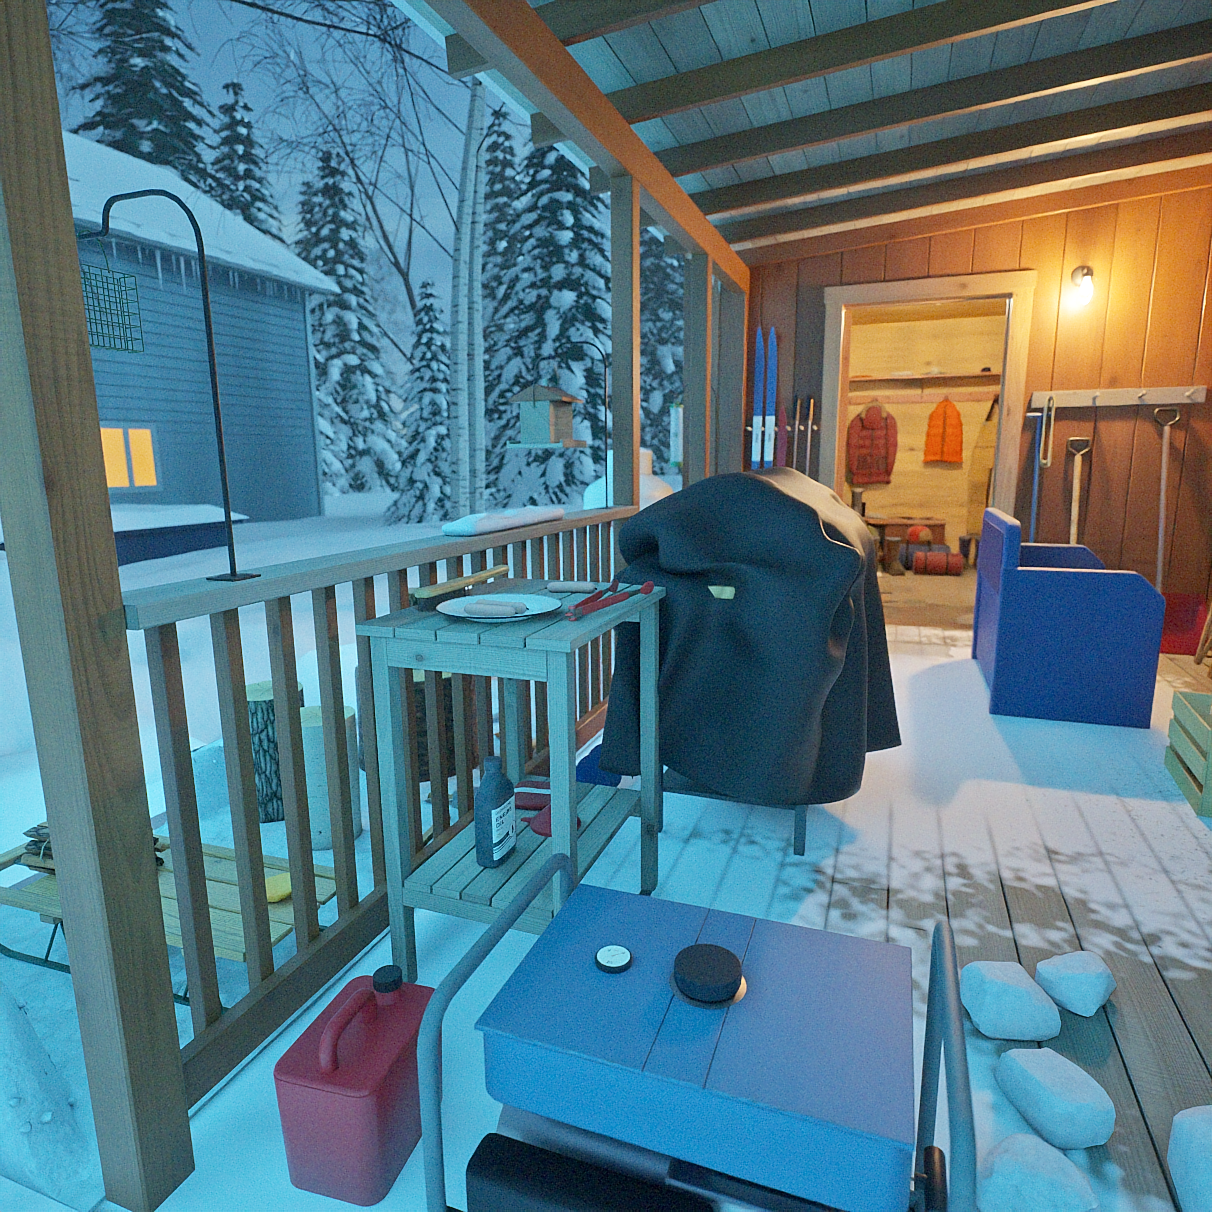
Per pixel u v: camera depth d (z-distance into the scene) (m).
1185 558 4.525
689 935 1.116
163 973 1.168
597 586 1.918
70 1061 1.474
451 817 2.458
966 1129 0.744
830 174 3.700
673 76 2.749
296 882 1.542
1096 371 4.514
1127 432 4.514
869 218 4.237
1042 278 4.524
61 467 0.983
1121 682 3.167
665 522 1.883
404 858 1.618
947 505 7.926
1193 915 1.908
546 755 2.522
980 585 4.182
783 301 5.041
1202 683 3.791
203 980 1.319
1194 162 4.100
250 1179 1.227
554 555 2.593
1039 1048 1.503
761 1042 0.911
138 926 1.124
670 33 2.486
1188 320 4.321
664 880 2.079
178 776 1.249
